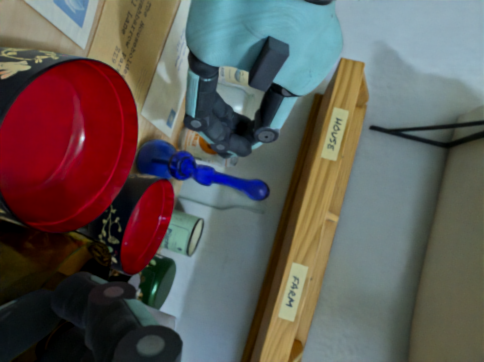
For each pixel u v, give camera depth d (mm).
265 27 156
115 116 224
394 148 564
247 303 558
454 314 436
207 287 571
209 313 564
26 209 181
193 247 524
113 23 261
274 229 571
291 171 582
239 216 582
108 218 258
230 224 582
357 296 536
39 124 192
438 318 461
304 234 410
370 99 582
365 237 549
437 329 460
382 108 577
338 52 189
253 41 163
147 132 388
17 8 191
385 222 548
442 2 591
